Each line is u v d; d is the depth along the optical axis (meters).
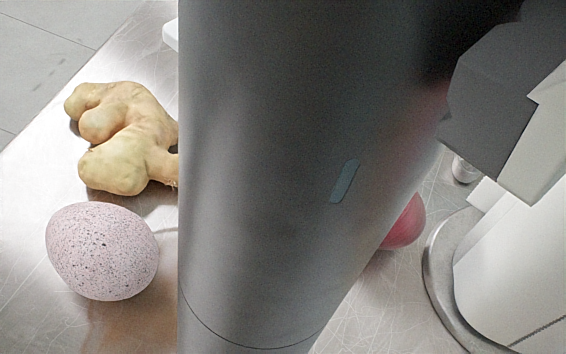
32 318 0.328
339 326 0.359
